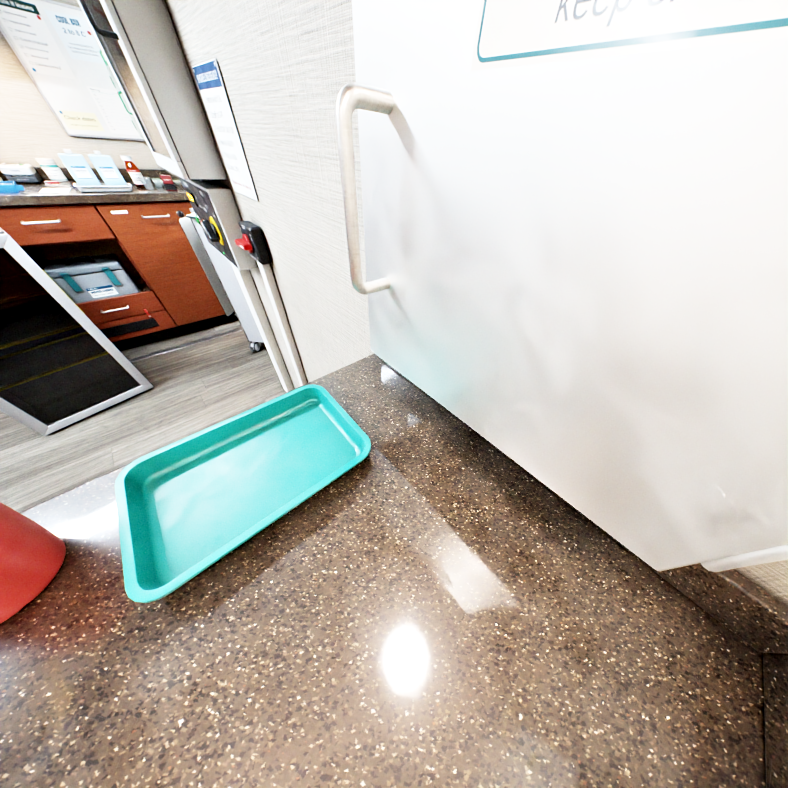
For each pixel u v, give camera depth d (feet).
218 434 1.074
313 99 1.105
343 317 1.873
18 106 4.400
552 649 0.716
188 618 0.706
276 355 4.150
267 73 1.249
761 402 0.319
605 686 0.672
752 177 0.254
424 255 0.605
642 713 0.643
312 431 1.180
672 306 0.338
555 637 0.734
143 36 1.671
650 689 0.674
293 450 1.102
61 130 4.776
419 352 0.797
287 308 2.795
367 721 0.603
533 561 0.870
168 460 0.989
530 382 0.551
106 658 0.643
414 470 1.083
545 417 0.564
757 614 0.694
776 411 0.313
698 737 0.622
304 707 0.611
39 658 0.635
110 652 0.651
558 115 0.334
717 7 0.228
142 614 0.705
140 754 0.549
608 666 0.700
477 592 0.796
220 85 1.605
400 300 0.748
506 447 0.703
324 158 1.228
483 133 0.405
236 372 5.676
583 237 0.373
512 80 0.351
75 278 4.844
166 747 0.558
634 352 0.391
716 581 0.733
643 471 0.463
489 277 0.510
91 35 4.463
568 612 0.778
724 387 0.337
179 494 0.935
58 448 4.082
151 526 0.846
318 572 0.803
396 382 1.480
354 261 0.628
